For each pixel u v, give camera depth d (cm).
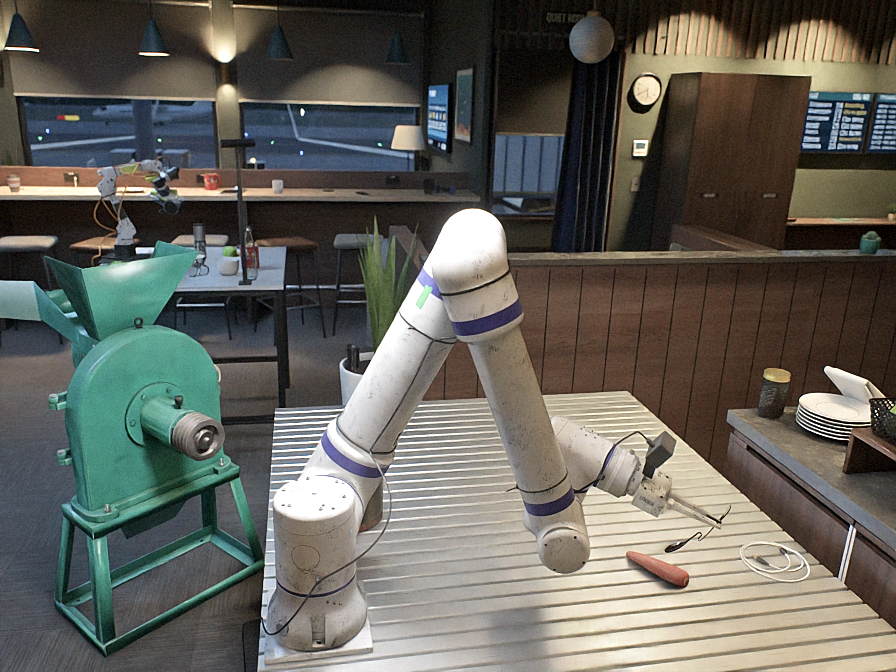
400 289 327.2
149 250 420.9
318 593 137.6
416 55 803.5
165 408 239.1
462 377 323.3
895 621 158.4
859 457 181.4
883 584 161.5
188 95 774.4
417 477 207.5
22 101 753.8
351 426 148.1
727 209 591.4
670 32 587.3
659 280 326.1
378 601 155.8
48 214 580.6
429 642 144.4
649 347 335.7
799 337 348.8
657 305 329.8
